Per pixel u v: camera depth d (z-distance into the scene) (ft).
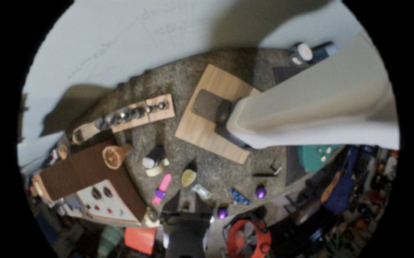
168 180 1.137
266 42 0.797
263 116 0.317
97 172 0.645
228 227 4.969
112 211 0.891
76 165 0.440
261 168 1.213
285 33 0.581
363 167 2.073
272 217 5.064
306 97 0.174
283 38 0.678
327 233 2.448
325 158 1.084
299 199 5.171
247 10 0.360
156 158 0.850
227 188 1.231
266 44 0.843
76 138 0.786
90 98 0.729
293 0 0.172
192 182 1.176
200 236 0.455
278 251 2.975
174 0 0.236
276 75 0.980
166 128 1.030
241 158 1.125
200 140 1.050
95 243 2.941
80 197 0.827
